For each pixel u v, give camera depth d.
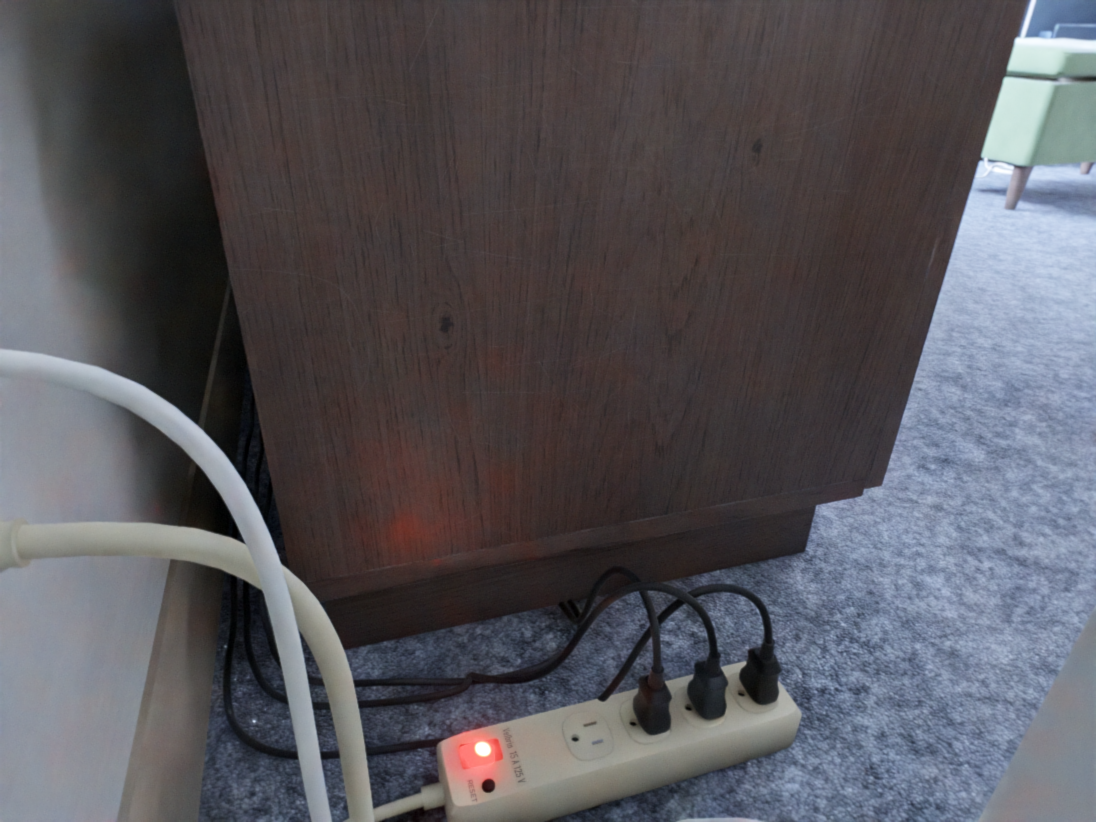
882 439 0.574
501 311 0.419
